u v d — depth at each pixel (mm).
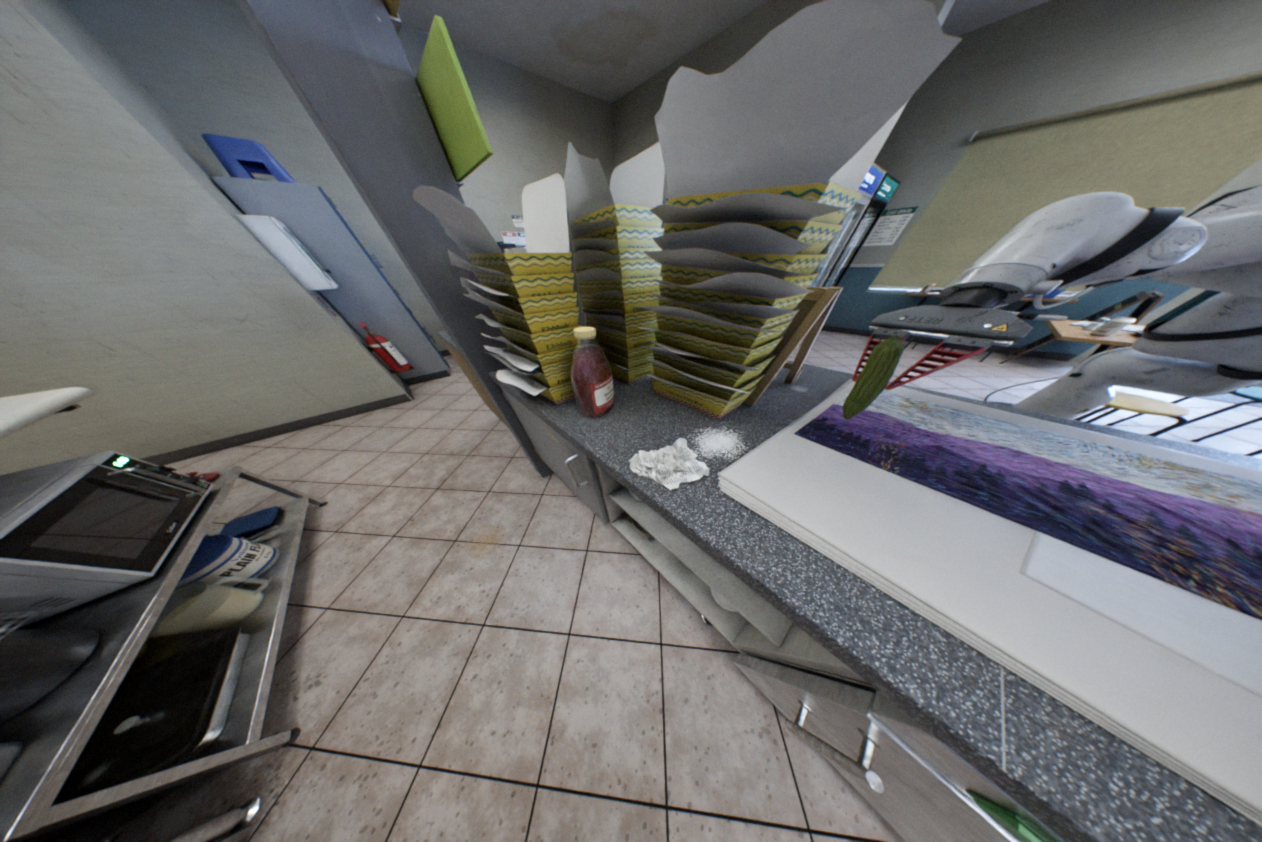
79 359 1197
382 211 481
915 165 2547
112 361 1252
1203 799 154
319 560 1014
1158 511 313
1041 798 156
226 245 1254
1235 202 313
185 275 1235
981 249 2539
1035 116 2042
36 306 1072
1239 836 144
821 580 264
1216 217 286
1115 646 210
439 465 1480
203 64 1518
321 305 1604
